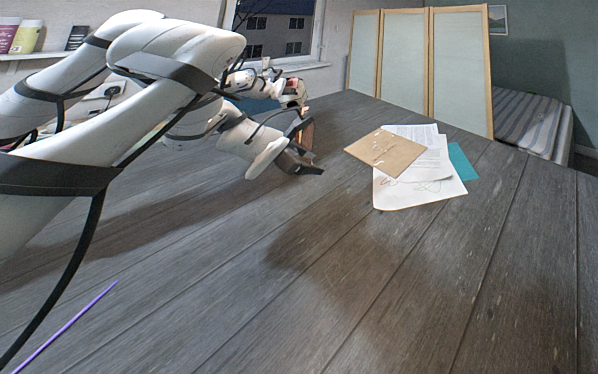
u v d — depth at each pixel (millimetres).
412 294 395
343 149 847
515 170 732
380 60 1590
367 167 742
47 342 330
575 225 533
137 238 494
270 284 409
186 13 1381
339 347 330
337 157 796
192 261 447
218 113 428
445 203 595
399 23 1584
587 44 1979
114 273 425
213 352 324
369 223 535
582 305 381
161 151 826
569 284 412
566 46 2083
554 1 2211
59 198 164
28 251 465
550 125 1442
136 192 627
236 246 478
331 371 307
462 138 934
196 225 526
